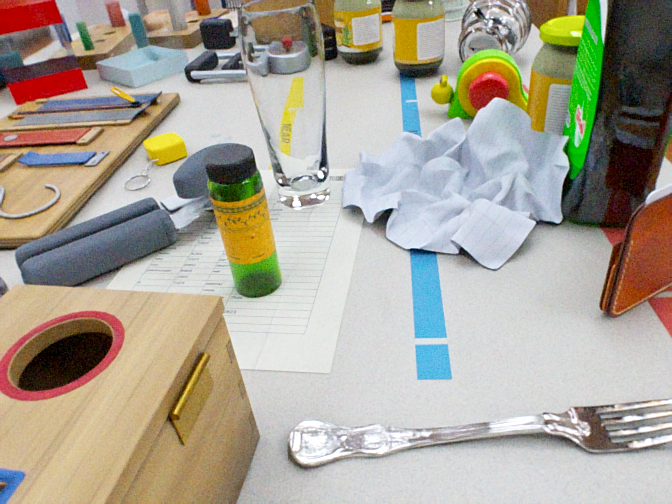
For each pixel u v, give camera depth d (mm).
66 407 179
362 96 664
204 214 462
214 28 895
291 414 282
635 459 244
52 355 253
